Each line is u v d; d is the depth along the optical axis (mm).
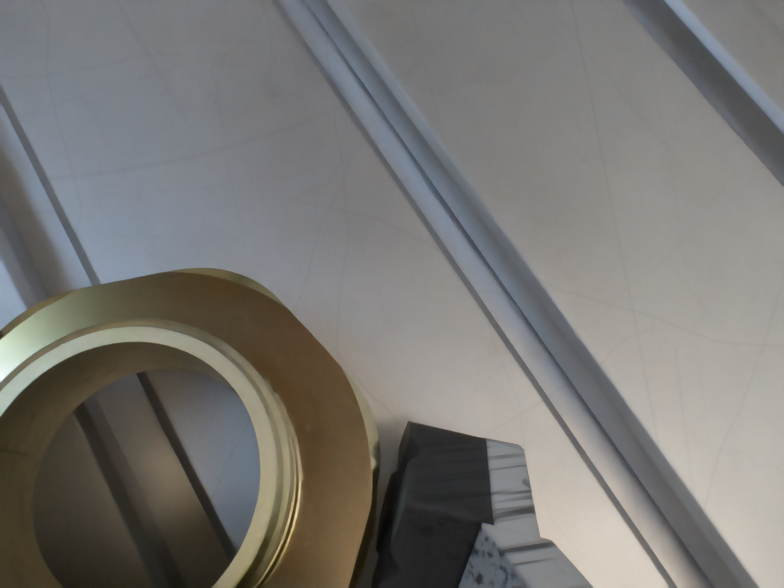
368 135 122
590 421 117
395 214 115
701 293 115
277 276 110
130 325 74
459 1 133
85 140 116
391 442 102
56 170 113
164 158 116
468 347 108
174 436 100
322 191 116
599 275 114
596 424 117
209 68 123
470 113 124
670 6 139
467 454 82
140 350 77
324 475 82
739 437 106
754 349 112
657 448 105
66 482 96
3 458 73
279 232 112
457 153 121
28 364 73
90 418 101
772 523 102
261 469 70
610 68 130
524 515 74
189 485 108
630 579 97
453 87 126
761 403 108
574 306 112
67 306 86
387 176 118
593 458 115
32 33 122
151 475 108
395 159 133
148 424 111
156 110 119
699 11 137
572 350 111
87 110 118
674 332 112
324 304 109
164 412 101
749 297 115
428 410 104
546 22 133
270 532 68
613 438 114
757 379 110
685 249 117
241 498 97
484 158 121
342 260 112
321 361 86
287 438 73
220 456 99
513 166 121
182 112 119
